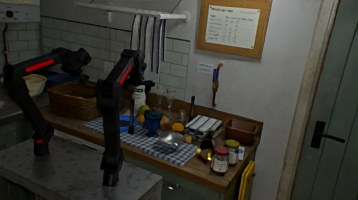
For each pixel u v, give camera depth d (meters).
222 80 1.823
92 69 2.309
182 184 1.394
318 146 1.642
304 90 1.595
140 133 1.648
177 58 1.928
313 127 1.636
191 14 1.827
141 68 1.407
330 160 1.634
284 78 1.648
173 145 1.443
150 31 1.725
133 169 1.371
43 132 1.394
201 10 1.771
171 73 1.976
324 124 1.603
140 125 1.754
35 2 2.104
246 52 1.701
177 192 1.428
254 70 1.716
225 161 1.310
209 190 1.329
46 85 2.325
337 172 1.632
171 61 1.955
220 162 1.309
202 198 1.366
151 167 1.463
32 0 2.082
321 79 1.565
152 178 1.317
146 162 1.432
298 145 1.680
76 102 1.720
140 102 1.965
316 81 1.575
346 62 1.499
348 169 1.603
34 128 1.398
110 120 1.134
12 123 1.794
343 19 1.465
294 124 1.658
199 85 1.906
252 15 1.642
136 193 1.208
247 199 1.598
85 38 2.273
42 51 2.531
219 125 1.729
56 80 2.278
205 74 1.869
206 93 1.894
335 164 1.627
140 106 1.901
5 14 1.950
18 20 2.031
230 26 1.712
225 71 1.801
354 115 1.533
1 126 1.740
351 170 1.598
